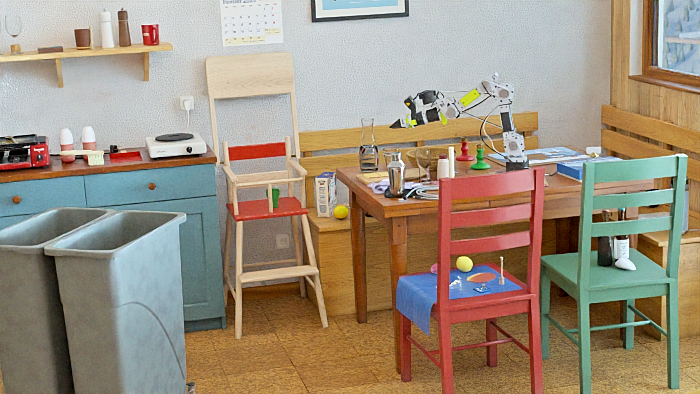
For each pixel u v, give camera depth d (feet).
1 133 16.709
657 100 17.638
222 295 16.765
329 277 17.177
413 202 14.295
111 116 17.076
